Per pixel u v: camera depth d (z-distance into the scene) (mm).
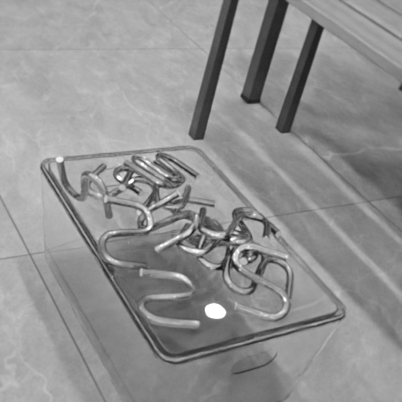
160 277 962
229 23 1539
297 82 1748
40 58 1869
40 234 1281
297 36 2460
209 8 2494
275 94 2017
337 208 1584
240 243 998
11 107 1627
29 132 1556
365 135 1928
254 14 2550
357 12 1328
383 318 1303
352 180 1705
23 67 1805
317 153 1779
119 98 1783
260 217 1049
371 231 1537
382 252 1480
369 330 1267
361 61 2398
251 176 1615
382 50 1161
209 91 1625
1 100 1643
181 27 2283
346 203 1611
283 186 1610
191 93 1900
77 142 1567
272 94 2012
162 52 2082
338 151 1814
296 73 1748
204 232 983
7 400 976
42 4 2179
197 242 1010
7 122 1570
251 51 2247
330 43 2477
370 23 1268
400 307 1342
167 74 1965
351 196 1641
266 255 999
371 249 1480
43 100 1688
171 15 2352
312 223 1511
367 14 1311
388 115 2074
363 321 1284
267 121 1864
